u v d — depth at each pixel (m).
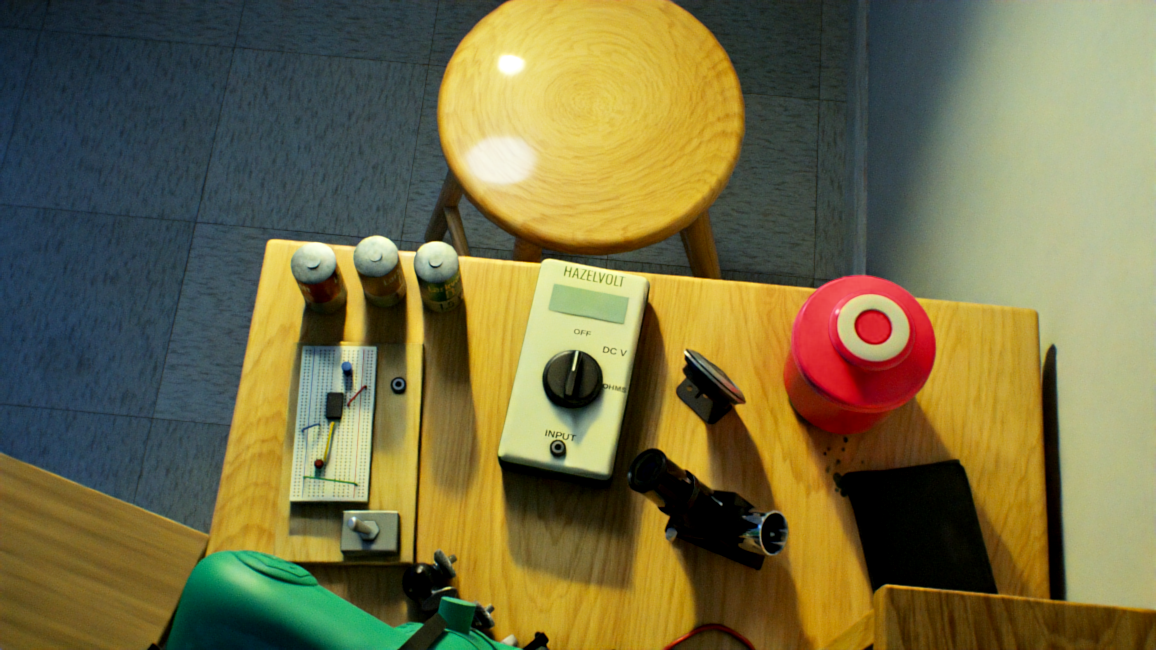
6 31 2.030
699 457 0.974
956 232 1.353
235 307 1.871
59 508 1.073
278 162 1.957
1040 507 0.965
